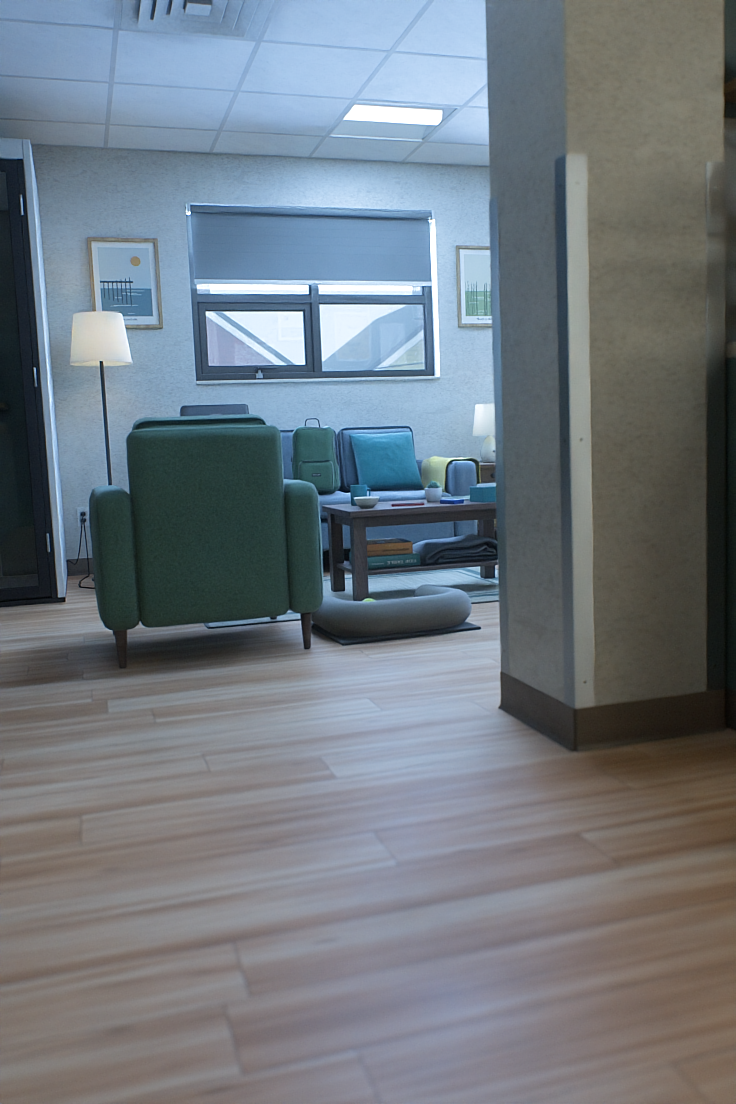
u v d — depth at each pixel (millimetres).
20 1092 1092
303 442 5423
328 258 6034
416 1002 1236
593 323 2099
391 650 3325
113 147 5559
